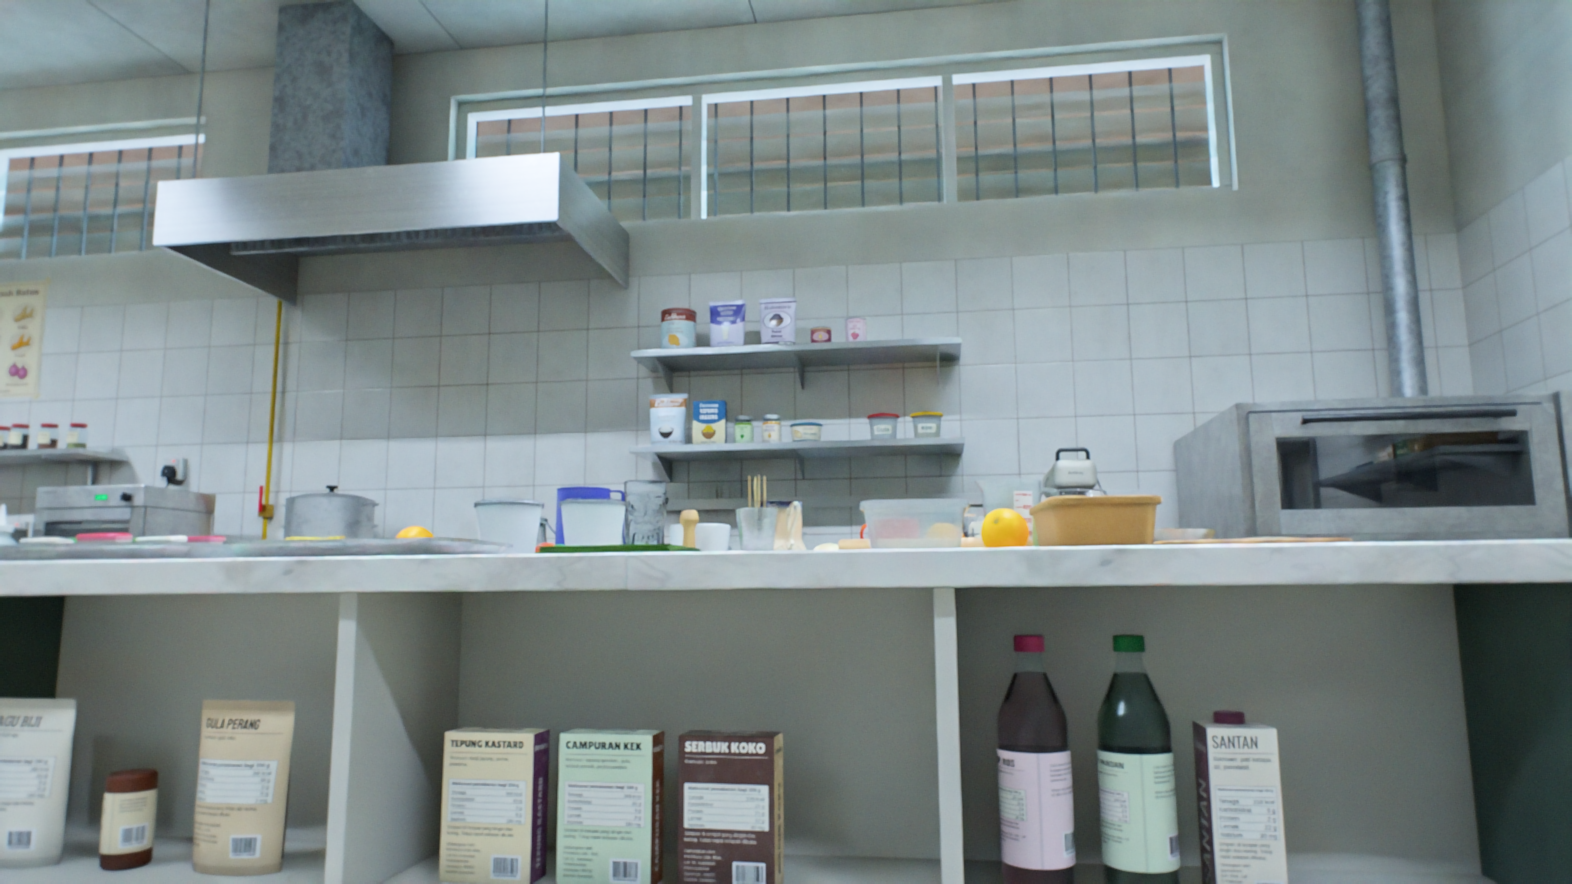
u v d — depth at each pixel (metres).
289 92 3.736
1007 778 1.111
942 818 1.034
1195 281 3.559
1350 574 0.983
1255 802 1.062
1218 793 1.069
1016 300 3.641
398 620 1.246
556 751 1.365
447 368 3.923
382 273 4.021
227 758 1.251
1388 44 3.394
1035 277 3.642
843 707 1.319
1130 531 1.069
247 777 1.239
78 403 4.137
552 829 1.351
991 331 3.638
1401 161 3.337
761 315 3.619
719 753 1.162
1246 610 1.265
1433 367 3.405
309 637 1.440
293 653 1.440
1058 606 1.298
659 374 3.795
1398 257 3.291
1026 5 3.792
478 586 1.109
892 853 1.285
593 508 1.415
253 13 3.845
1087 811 1.259
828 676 1.327
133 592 1.169
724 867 1.143
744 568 1.070
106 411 4.113
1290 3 3.650
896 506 3.598
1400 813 1.208
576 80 4.018
